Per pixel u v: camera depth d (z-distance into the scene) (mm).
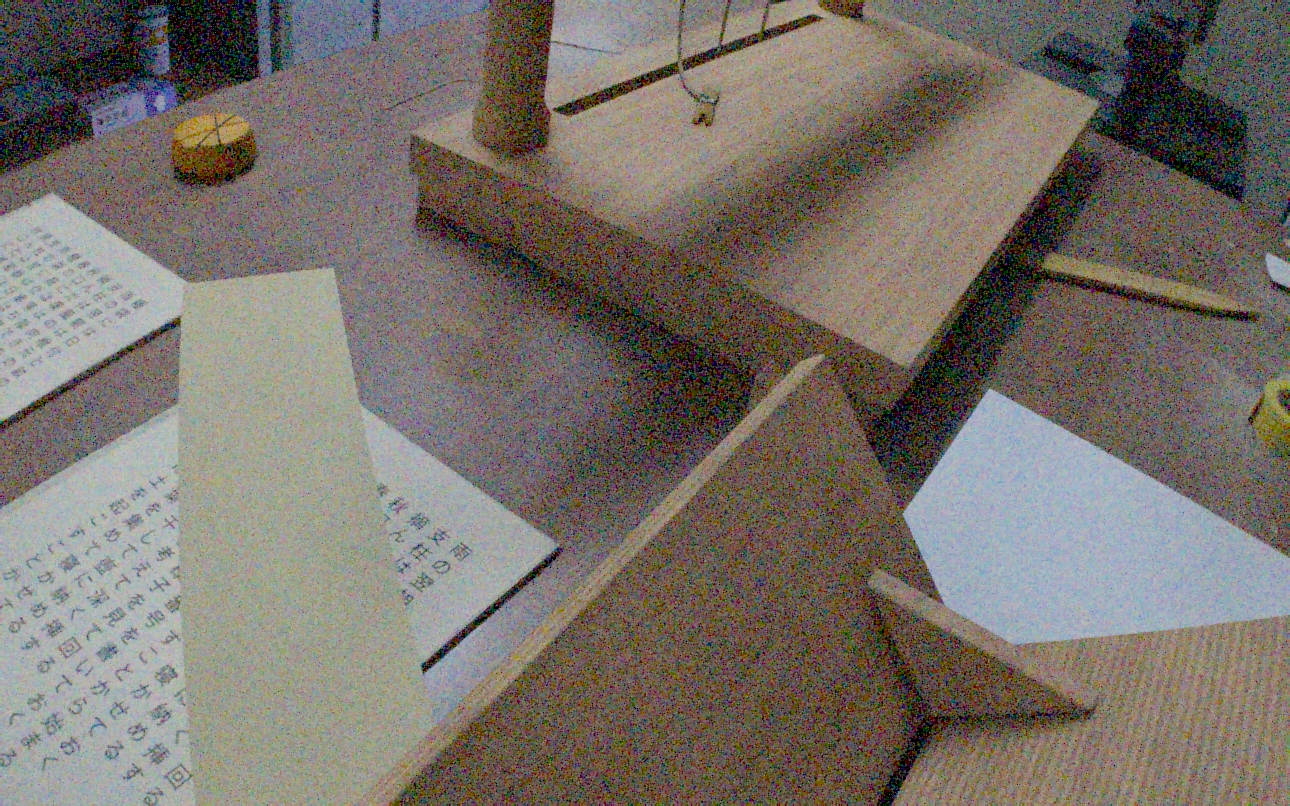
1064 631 312
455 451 336
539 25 399
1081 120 626
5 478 287
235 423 307
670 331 410
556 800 163
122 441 307
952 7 1352
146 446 307
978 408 404
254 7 2115
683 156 454
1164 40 746
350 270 411
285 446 303
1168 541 356
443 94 573
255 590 257
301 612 255
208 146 445
